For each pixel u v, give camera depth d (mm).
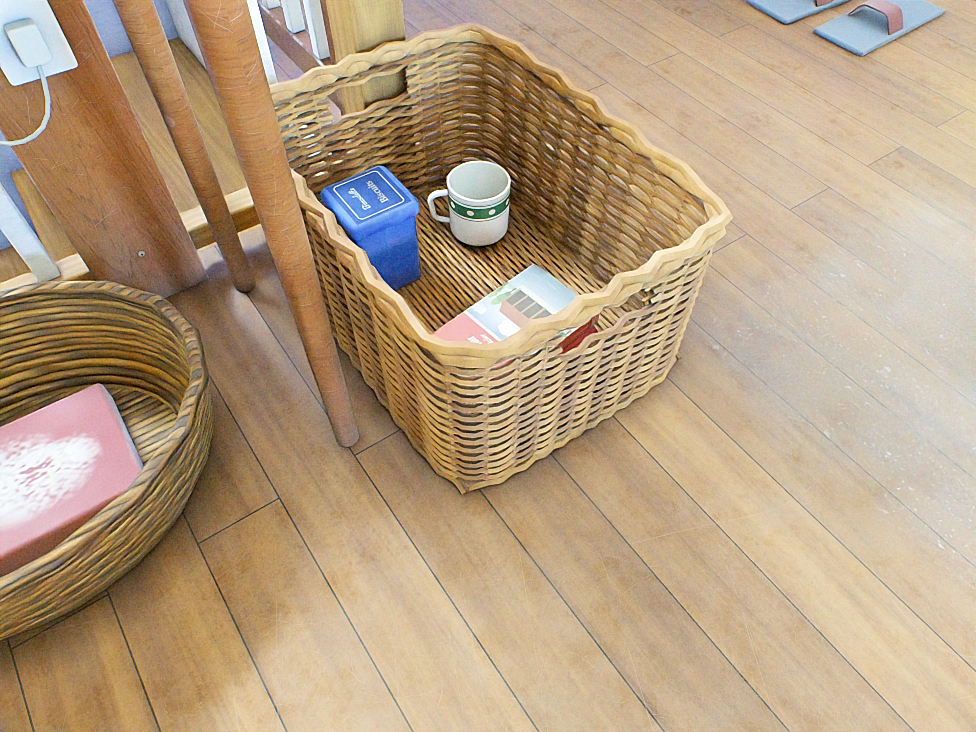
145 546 658
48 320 759
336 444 784
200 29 400
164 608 674
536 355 610
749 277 944
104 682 634
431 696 628
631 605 678
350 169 926
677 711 622
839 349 871
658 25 1345
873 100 1198
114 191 779
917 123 1159
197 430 666
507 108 915
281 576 693
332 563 702
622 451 781
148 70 669
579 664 646
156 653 649
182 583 688
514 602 679
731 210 1025
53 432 734
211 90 1530
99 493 692
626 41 1309
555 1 1399
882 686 636
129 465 711
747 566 703
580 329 826
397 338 637
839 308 909
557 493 750
